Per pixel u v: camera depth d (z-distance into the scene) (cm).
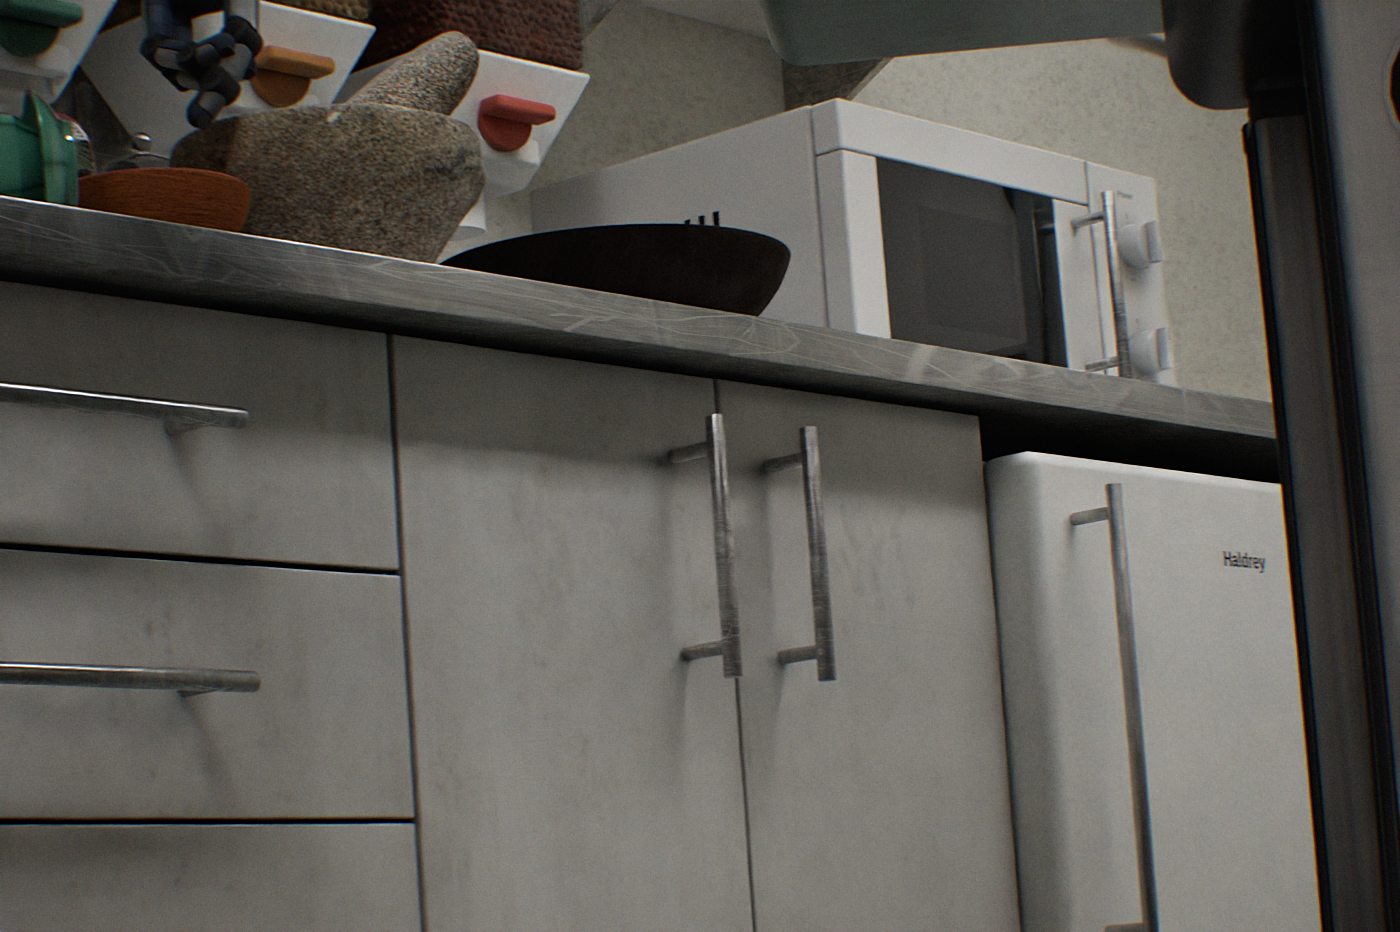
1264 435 254.3
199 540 176.4
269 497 180.7
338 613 183.2
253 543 179.3
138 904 169.0
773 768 209.3
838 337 215.3
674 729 202.8
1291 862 247.4
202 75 194.0
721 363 208.7
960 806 223.5
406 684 187.0
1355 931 163.5
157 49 193.8
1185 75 174.8
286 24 239.8
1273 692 249.2
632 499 203.4
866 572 219.9
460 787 188.2
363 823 182.2
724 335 206.5
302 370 184.2
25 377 169.1
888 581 221.5
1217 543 246.5
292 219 193.9
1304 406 168.0
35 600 167.3
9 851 163.3
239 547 178.5
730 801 205.7
